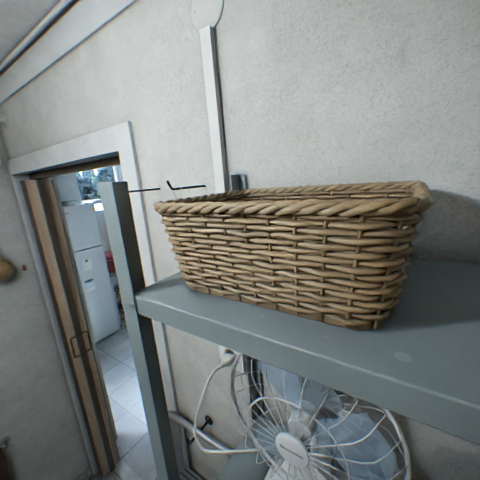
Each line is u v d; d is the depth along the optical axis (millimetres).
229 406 761
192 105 582
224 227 260
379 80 380
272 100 477
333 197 411
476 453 422
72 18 695
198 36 533
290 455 347
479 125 332
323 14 400
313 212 200
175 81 593
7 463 1316
